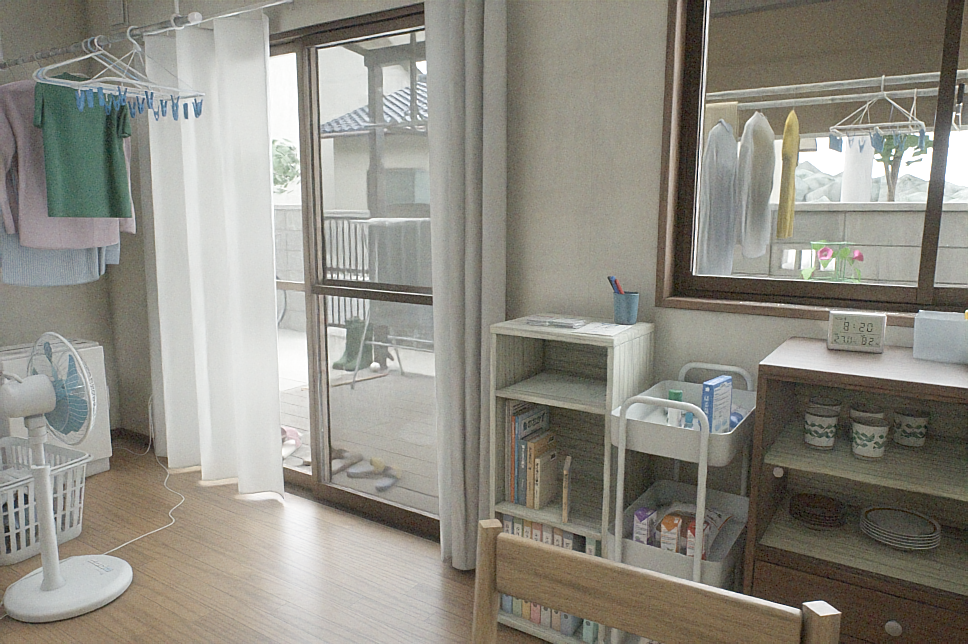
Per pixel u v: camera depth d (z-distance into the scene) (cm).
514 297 214.6
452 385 214.9
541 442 190.3
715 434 141.4
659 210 184.4
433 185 212.4
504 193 201.7
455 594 213.2
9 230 251.7
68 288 330.0
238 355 275.1
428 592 214.3
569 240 201.6
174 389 305.8
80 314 335.7
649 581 73.4
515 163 208.2
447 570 227.5
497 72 194.8
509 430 192.7
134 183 321.9
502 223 203.0
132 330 339.6
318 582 219.8
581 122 194.7
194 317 286.8
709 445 142.4
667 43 177.5
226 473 299.7
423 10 220.9
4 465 267.3
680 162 187.9
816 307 170.3
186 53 279.5
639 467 189.0
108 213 268.0
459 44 199.0
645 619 74.2
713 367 179.6
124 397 352.1
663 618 73.2
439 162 210.1
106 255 293.8
